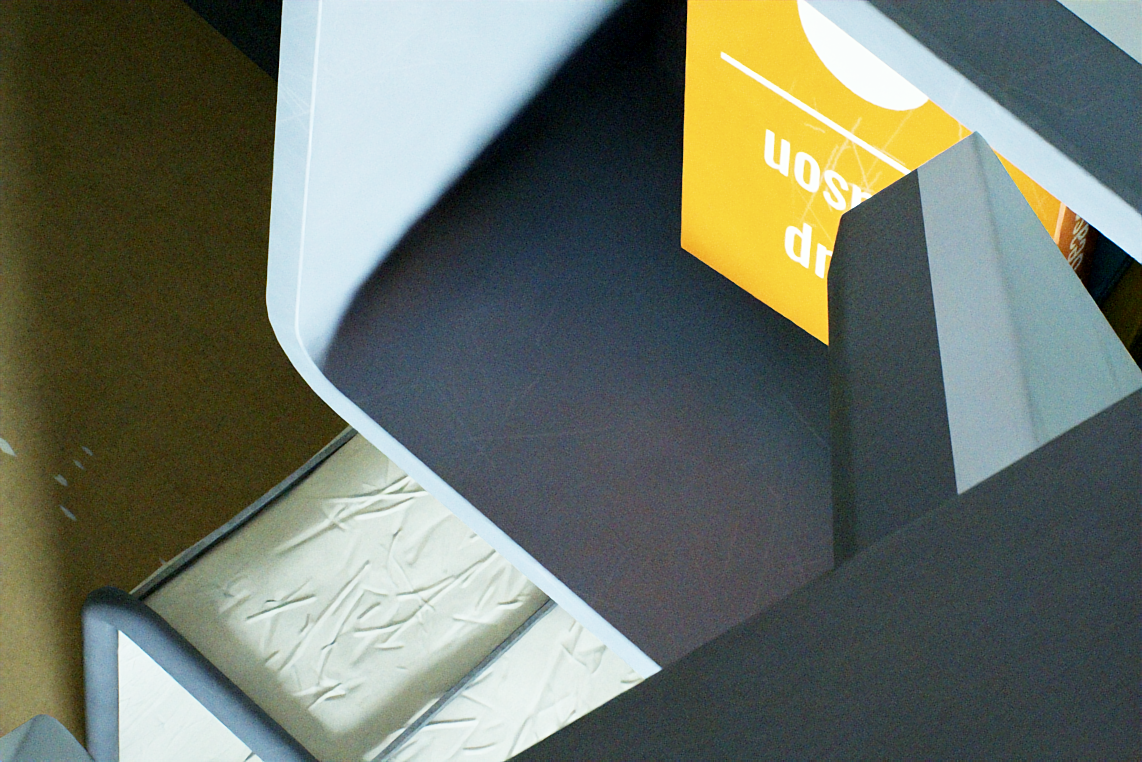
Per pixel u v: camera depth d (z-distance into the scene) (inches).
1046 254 5.02
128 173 107.17
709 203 35.73
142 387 103.38
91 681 80.27
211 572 76.67
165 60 109.57
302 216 35.15
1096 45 25.55
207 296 105.38
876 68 31.59
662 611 36.92
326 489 78.42
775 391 38.35
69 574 99.82
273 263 36.60
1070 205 24.66
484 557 77.90
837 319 4.79
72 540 100.39
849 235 5.02
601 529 37.33
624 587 37.02
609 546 37.24
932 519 2.69
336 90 33.28
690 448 37.91
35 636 98.64
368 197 36.21
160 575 76.49
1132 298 34.58
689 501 37.59
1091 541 2.50
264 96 109.50
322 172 34.61
